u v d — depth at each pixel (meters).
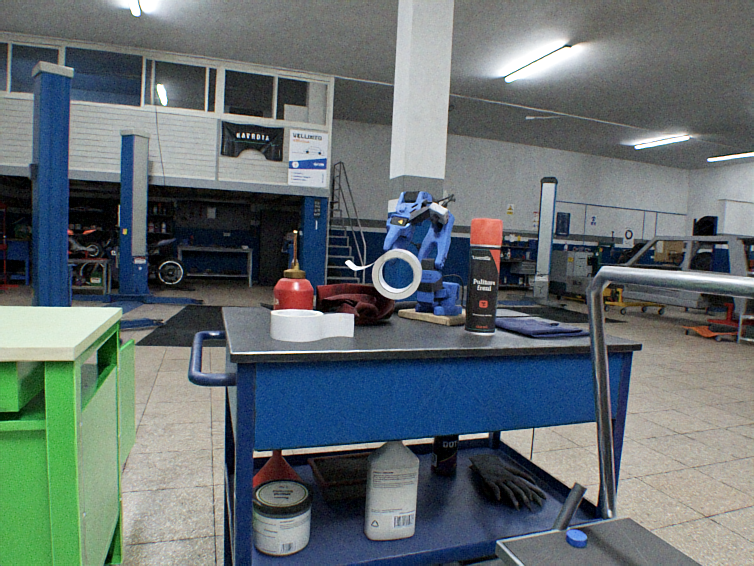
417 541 0.996
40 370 1.161
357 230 12.538
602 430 0.781
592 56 7.311
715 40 6.389
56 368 1.028
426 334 0.995
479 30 6.696
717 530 1.955
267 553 0.918
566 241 14.603
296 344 0.836
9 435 1.047
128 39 7.497
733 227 9.903
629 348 1.007
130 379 1.962
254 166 8.695
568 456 2.675
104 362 1.567
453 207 13.323
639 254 8.865
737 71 7.374
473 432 0.920
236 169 8.603
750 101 8.704
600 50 7.067
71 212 10.442
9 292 8.056
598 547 0.721
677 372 4.777
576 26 6.360
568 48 6.977
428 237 1.176
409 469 0.989
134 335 5.243
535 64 7.640
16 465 1.057
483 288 1.010
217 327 5.957
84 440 1.131
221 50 7.876
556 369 0.967
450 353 0.874
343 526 1.037
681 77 7.854
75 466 1.057
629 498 2.219
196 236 11.333
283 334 0.861
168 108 8.146
